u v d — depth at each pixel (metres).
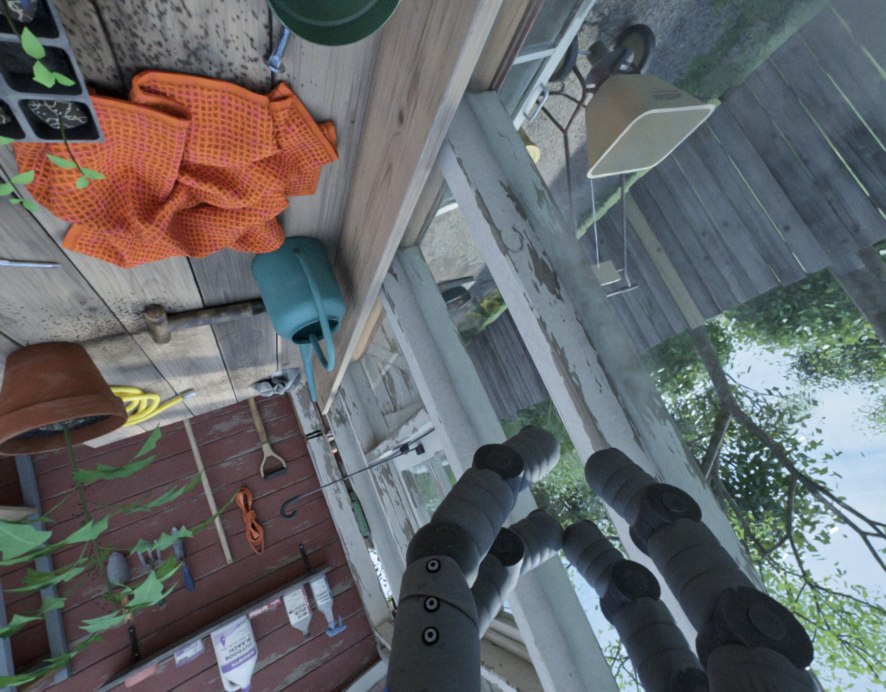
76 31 0.352
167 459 2.330
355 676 2.279
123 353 0.837
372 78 0.498
